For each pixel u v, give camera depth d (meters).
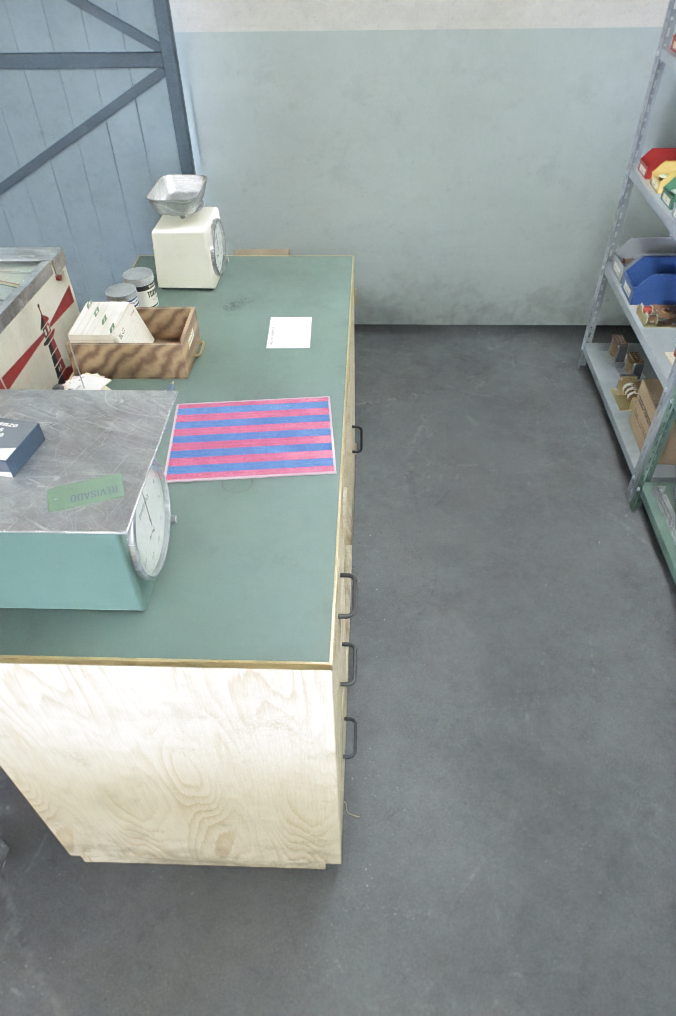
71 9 2.590
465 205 3.102
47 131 2.887
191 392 1.552
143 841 1.560
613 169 2.975
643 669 2.057
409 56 2.714
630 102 2.797
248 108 2.861
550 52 2.689
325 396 1.527
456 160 2.972
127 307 1.625
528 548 2.410
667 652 2.098
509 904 1.612
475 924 1.584
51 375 1.902
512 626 2.175
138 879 1.663
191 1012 1.473
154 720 1.175
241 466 1.362
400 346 3.371
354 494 2.621
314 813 1.420
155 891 1.644
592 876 1.653
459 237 3.203
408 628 2.176
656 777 1.822
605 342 3.369
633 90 2.768
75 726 1.200
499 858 1.685
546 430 2.882
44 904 1.627
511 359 3.273
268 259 2.032
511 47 2.682
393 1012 1.468
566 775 1.830
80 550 1.006
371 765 1.858
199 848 1.578
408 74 2.757
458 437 2.858
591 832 1.725
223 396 1.539
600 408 2.986
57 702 1.145
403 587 2.294
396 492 2.625
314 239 3.233
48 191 3.057
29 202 3.093
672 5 2.243
